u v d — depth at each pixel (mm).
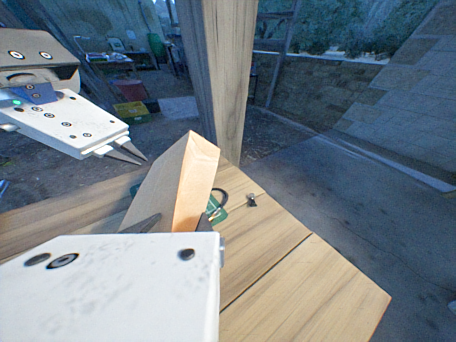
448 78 1287
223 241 88
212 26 374
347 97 1955
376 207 1232
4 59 106
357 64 1690
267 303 276
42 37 124
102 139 195
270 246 353
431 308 768
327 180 1459
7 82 122
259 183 1409
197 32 400
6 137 1931
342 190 1365
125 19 4822
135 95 2535
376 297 286
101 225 382
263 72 2786
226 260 329
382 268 899
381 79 1605
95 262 52
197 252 58
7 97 152
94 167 1530
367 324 258
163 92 3651
